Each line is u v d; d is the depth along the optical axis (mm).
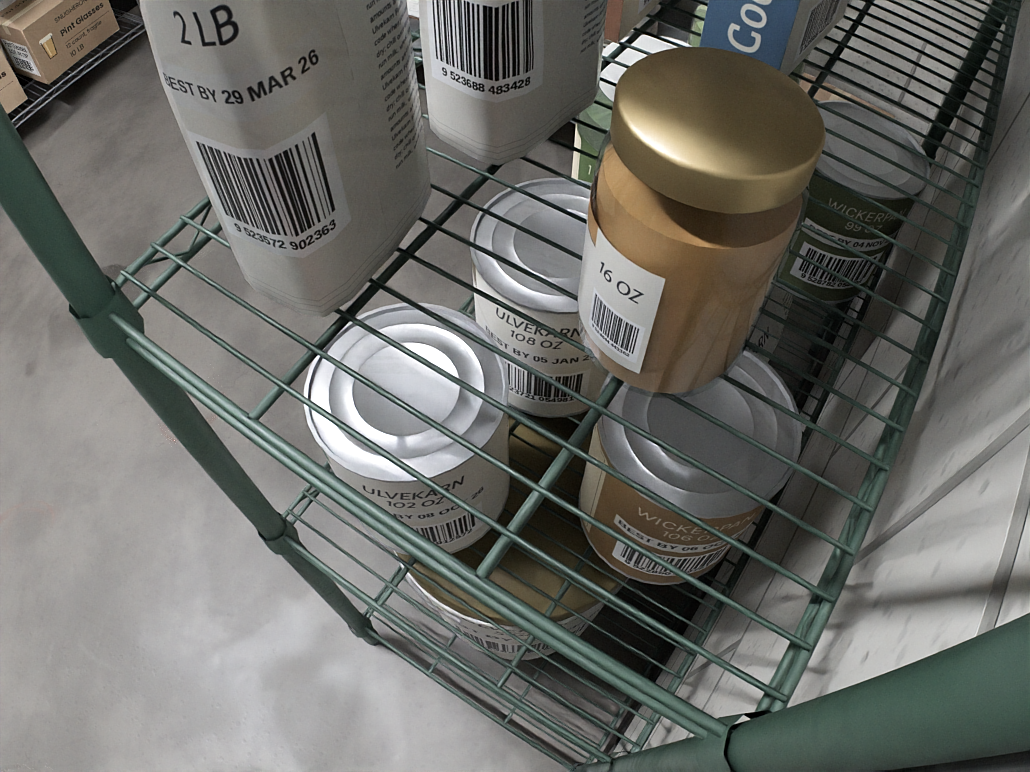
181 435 473
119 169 1729
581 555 715
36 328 1464
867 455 314
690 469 513
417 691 1111
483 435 525
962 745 115
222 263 1554
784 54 421
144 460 1305
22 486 1266
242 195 279
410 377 549
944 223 652
